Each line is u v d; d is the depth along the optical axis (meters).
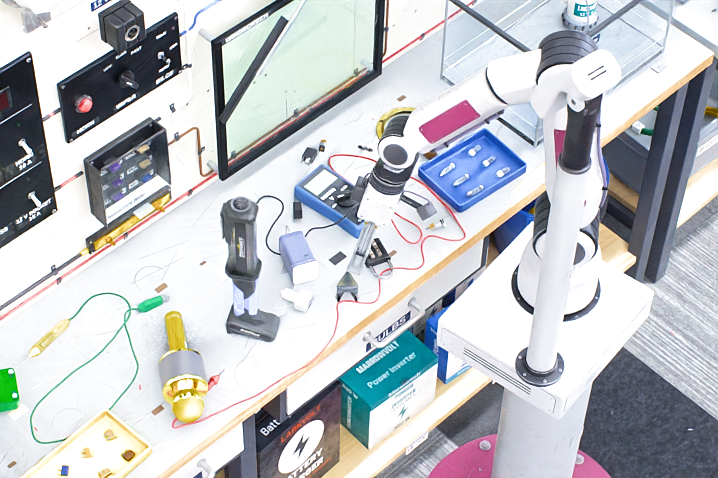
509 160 3.515
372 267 3.325
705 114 4.549
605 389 4.213
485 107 2.896
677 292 4.408
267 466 3.578
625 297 3.273
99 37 2.949
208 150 3.386
